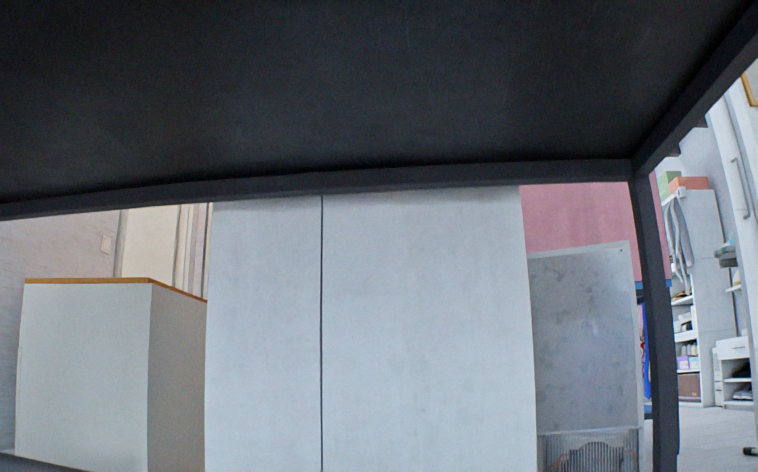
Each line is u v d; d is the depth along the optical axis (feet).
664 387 2.733
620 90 2.333
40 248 6.390
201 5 1.758
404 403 3.369
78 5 1.649
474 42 2.034
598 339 5.007
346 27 1.944
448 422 3.301
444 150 3.087
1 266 5.548
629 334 4.861
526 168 3.213
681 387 13.106
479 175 3.242
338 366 3.487
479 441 3.241
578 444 4.828
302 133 2.849
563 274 5.347
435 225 3.669
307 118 2.680
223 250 3.810
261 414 3.456
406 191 3.761
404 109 2.601
